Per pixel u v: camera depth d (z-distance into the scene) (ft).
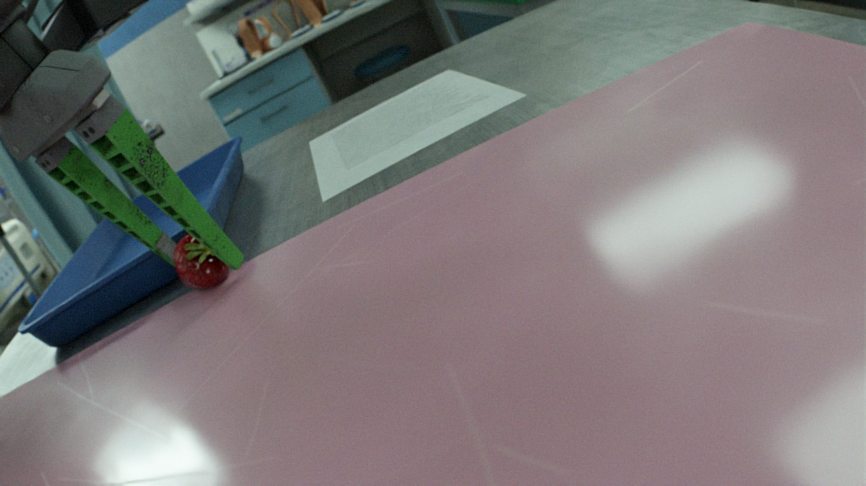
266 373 0.811
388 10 10.917
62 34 0.917
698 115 0.881
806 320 0.450
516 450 0.504
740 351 0.467
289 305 0.965
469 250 0.852
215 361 0.912
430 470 0.528
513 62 1.723
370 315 0.822
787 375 0.417
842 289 0.451
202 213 1.070
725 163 0.728
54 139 0.975
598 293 0.637
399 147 1.469
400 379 0.669
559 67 1.475
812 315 0.450
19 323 12.532
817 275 0.484
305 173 1.676
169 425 0.802
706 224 0.643
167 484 0.676
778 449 0.367
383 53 10.296
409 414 0.611
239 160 2.028
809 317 0.451
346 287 0.928
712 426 0.420
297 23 10.427
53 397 1.110
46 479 0.814
